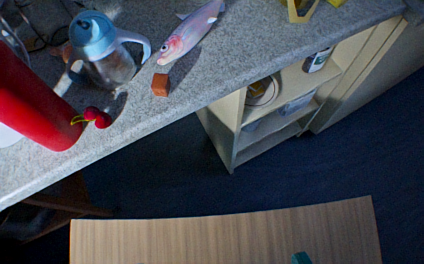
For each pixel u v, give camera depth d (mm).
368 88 877
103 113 366
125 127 378
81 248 421
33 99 268
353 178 1171
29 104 264
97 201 1233
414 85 1340
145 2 483
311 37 417
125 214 1199
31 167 364
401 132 1235
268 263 391
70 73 376
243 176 1228
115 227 433
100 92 406
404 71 1026
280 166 1231
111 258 412
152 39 441
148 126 383
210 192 1211
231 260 399
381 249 1022
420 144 1196
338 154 1226
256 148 1174
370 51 627
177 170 1266
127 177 1271
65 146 360
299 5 419
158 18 461
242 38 425
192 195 1212
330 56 759
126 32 357
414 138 1213
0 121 257
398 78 1104
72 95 410
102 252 417
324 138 1265
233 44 422
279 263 389
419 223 1039
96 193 1249
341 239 393
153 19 461
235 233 416
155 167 1280
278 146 1271
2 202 351
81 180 981
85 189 977
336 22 428
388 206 1096
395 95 1325
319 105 956
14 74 233
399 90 1335
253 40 422
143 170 1279
